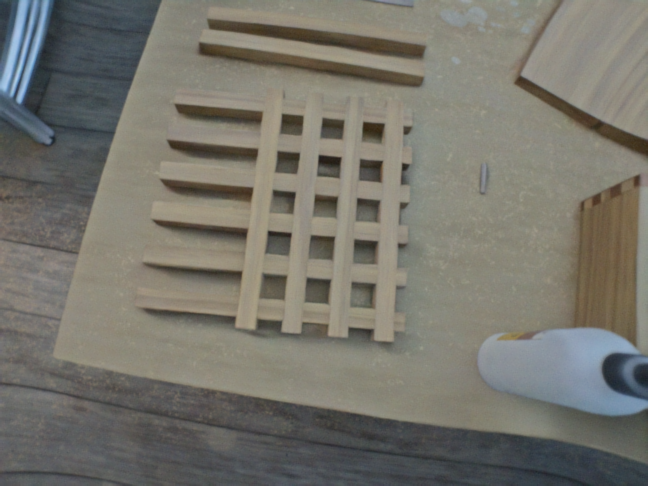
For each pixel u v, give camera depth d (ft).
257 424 3.828
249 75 1.689
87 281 1.475
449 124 1.668
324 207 1.569
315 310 1.407
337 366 1.438
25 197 4.251
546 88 1.654
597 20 1.734
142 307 1.393
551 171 1.639
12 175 4.301
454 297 1.507
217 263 1.433
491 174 1.624
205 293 1.410
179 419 3.819
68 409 3.788
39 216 4.209
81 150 4.391
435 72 1.724
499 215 1.586
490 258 1.546
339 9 1.783
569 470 3.816
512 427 1.408
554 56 1.693
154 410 3.822
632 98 1.654
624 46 1.706
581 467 3.827
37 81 4.573
